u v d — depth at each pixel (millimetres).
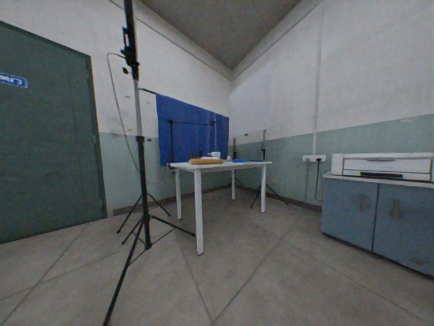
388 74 726
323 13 957
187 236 749
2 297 423
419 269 468
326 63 961
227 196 1546
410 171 485
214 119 1349
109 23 952
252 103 955
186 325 347
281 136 1309
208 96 1642
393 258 516
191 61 1445
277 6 1123
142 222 524
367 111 802
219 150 1452
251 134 1666
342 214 643
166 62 1254
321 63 987
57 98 807
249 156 1723
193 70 1469
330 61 940
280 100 1293
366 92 801
